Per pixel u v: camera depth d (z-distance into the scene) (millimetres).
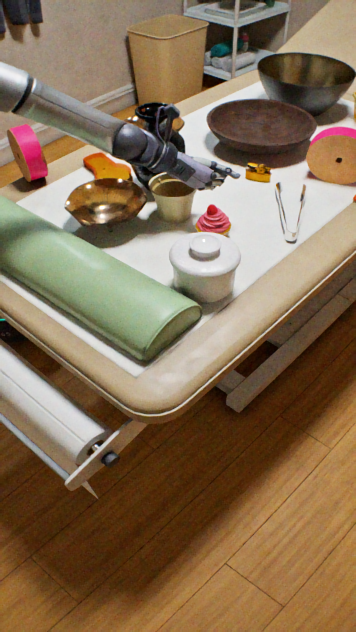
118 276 821
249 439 1412
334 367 1563
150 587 1155
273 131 1214
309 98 1183
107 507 1290
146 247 962
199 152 1176
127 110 2653
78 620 1103
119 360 796
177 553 1209
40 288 862
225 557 1201
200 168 884
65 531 1247
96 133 784
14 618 1103
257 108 1226
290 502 1290
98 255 862
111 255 950
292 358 1513
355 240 977
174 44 2211
